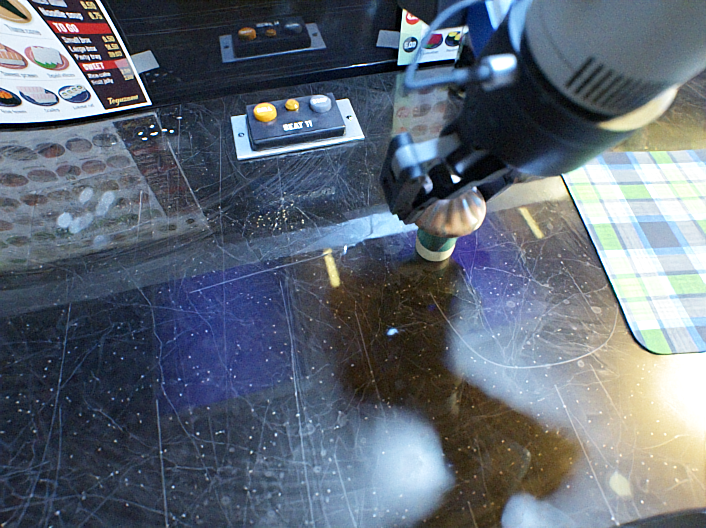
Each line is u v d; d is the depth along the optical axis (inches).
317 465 10.30
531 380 11.58
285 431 10.73
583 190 15.56
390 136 17.20
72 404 10.97
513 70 5.80
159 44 16.24
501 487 10.08
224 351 11.90
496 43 6.26
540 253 14.01
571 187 15.63
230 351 11.90
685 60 4.80
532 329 12.45
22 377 11.36
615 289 13.16
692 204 15.30
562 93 5.74
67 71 15.83
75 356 11.72
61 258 13.57
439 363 11.80
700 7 4.29
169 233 14.21
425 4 7.87
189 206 14.89
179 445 10.49
